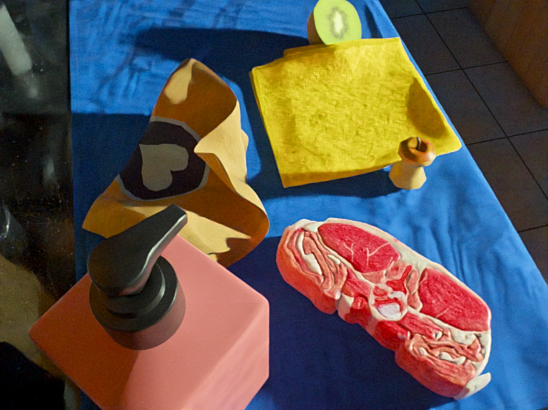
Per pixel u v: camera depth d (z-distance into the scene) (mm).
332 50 461
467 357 307
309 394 320
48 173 420
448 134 421
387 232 386
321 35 464
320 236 355
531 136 1629
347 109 449
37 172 421
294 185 408
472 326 317
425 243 381
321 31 465
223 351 210
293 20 531
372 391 321
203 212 377
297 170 410
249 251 376
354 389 321
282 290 359
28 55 504
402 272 339
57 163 426
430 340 312
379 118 443
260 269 369
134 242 175
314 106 452
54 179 417
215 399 231
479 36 1911
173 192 403
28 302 356
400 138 429
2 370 329
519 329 341
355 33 481
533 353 331
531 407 314
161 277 189
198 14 537
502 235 380
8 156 431
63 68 492
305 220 362
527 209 1471
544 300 350
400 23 1954
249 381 277
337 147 425
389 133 433
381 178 415
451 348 311
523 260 369
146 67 491
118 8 544
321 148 424
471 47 1875
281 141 432
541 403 315
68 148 435
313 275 338
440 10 2001
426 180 413
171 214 185
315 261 343
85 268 370
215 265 232
